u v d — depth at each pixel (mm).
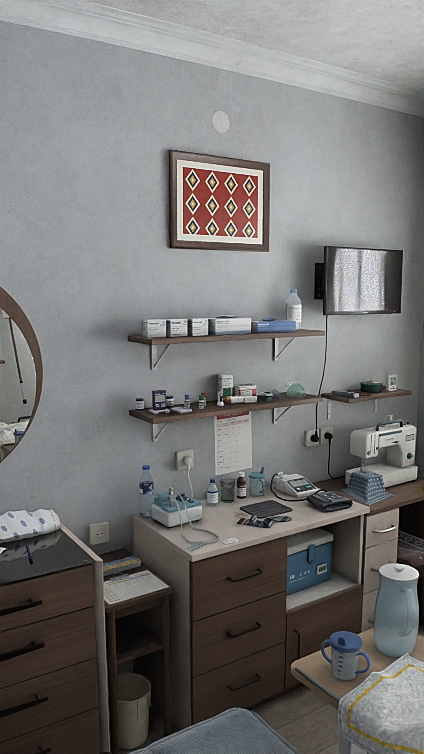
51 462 2449
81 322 2447
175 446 2757
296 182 2948
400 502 2920
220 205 2720
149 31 2397
